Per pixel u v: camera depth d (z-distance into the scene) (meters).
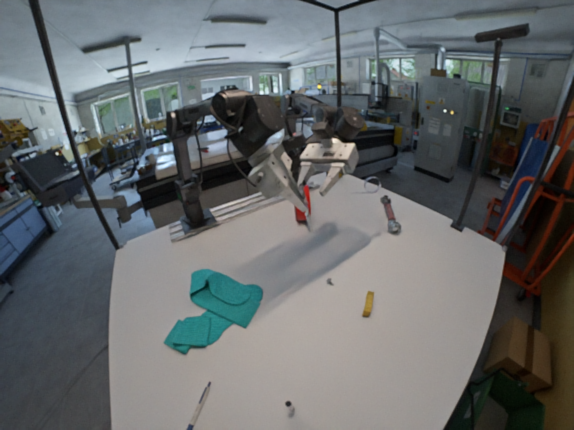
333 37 4.333
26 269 1.376
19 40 1.029
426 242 0.622
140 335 0.360
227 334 0.395
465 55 2.924
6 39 0.902
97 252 1.802
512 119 2.474
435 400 0.222
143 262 0.589
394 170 3.606
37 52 1.407
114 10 1.444
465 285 0.438
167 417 0.216
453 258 0.537
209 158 1.627
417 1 1.859
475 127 3.234
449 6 1.723
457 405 0.581
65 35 1.421
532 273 1.148
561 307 0.588
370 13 2.643
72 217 2.641
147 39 2.727
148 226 2.286
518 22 1.415
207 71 6.761
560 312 0.576
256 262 0.600
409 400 0.236
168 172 1.451
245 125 0.334
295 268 0.573
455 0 1.532
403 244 0.626
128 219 1.353
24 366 0.577
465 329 0.329
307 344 0.375
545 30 1.291
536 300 0.887
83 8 1.149
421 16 2.303
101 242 1.975
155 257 0.614
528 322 0.807
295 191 0.434
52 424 0.406
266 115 0.315
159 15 2.010
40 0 0.761
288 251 0.637
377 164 3.016
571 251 0.707
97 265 1.611
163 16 2.084
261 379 0.308
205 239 0.702
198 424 0.217
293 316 0.438
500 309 0.982
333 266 0.571
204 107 0.393
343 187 1.027
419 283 0.480
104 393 0.637
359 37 4.218
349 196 0.939
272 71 8.462
